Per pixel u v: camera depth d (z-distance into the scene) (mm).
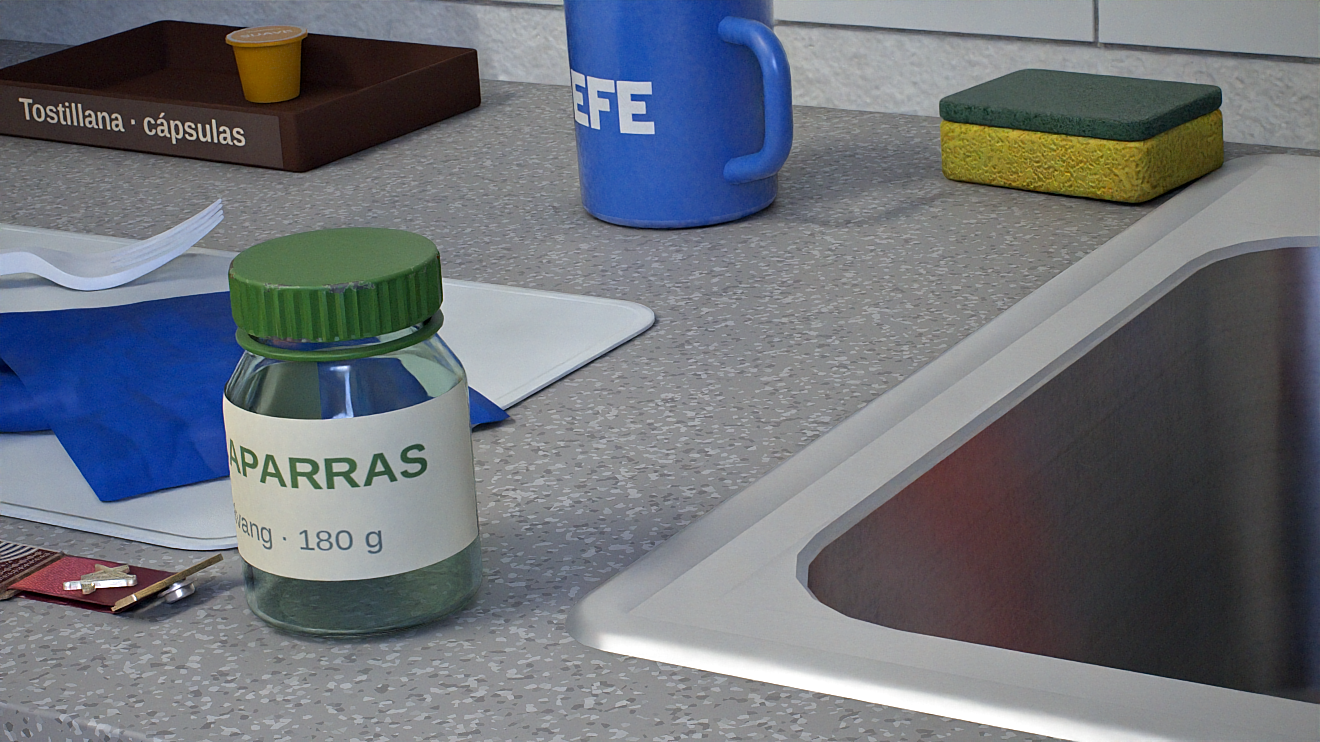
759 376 977
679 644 770
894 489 875
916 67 1288
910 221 1137
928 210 1150
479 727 738
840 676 746
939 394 943
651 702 746
